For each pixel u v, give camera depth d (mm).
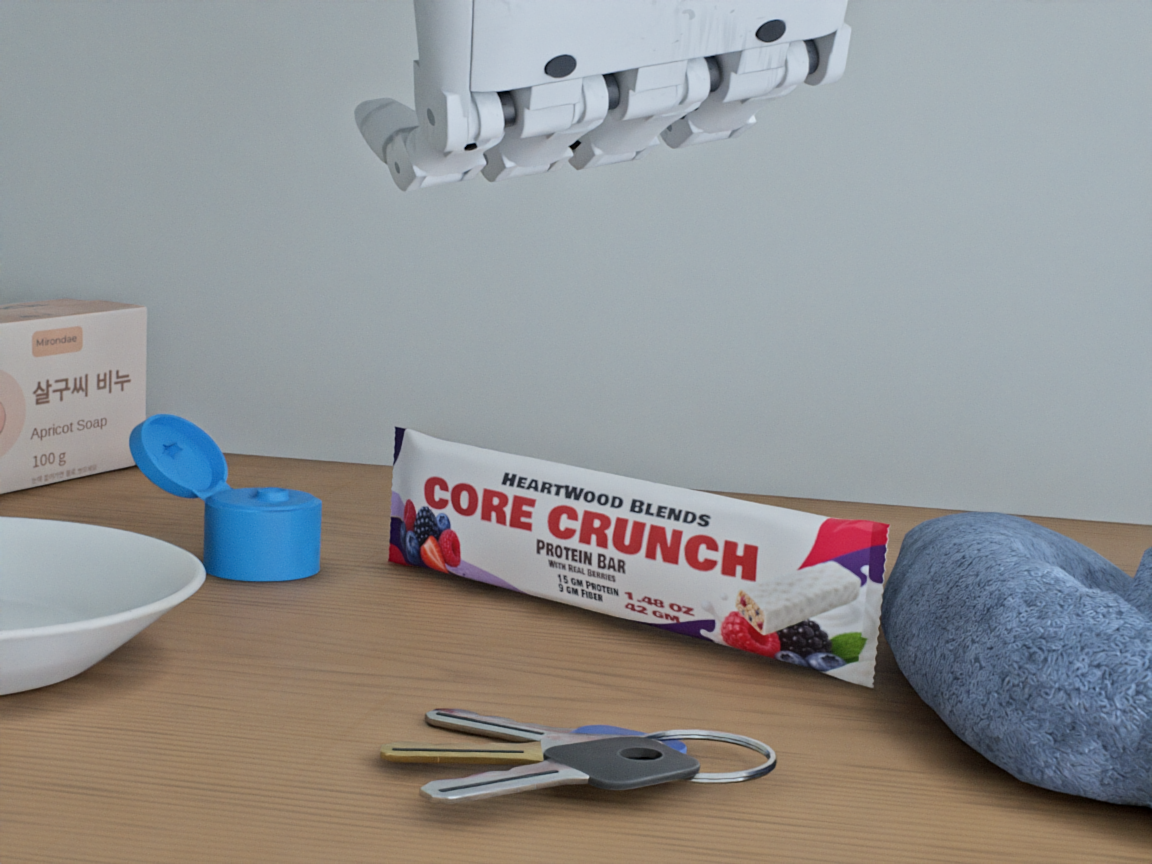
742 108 425
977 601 403
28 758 388
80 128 693
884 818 373
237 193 686
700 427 669
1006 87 626
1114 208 626
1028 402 644
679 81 391
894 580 466
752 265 654
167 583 454
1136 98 618
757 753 407
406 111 438
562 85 380
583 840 357
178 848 346
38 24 689
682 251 658
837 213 645
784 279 653
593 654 473
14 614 463
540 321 673
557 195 663
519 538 511
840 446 660
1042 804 384
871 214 642
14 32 691
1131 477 642
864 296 648
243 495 538
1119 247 628
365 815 365
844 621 454
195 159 687
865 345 652
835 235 646
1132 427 639
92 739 400
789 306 654
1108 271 631
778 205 648
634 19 371
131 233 697
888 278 646
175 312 700
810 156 643
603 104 392
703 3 374
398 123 431
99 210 698
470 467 522
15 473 624
